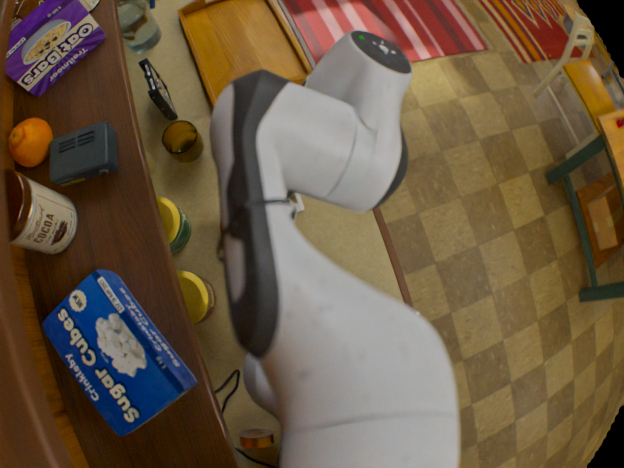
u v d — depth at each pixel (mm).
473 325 1639
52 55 512
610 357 1442
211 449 460
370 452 176
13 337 176
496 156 1727
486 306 1642
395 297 844
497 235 1679
